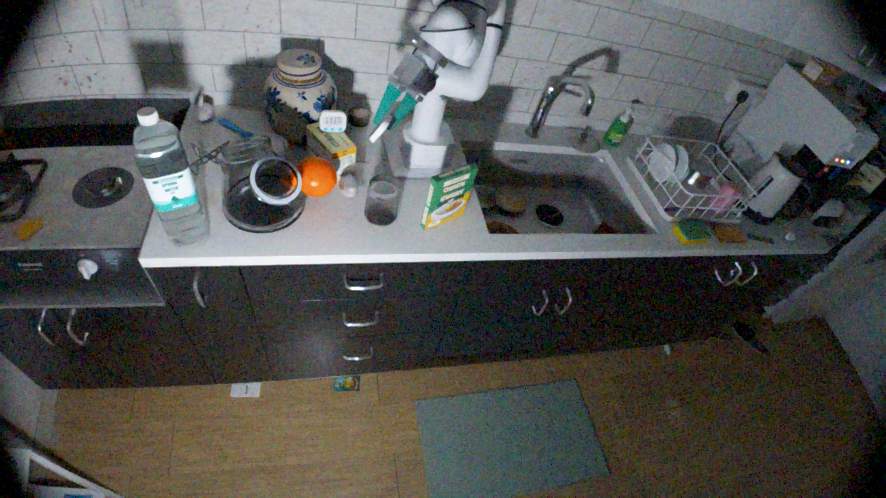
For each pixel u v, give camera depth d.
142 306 1.005
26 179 0.895
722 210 1.375
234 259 0.902
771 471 1.767
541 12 1.163
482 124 1.413
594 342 1.755
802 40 0.986
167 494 1.277
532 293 1.310
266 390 1.570
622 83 1.407
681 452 1.751
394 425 1.592
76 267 0.902
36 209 0.892
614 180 1.447
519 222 1.447
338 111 1.028
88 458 1.271
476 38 0.823
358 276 1.070
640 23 1.232
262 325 1.177
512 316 1.415
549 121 1.483
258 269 0.975
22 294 0.899
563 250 1.119
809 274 1.995
